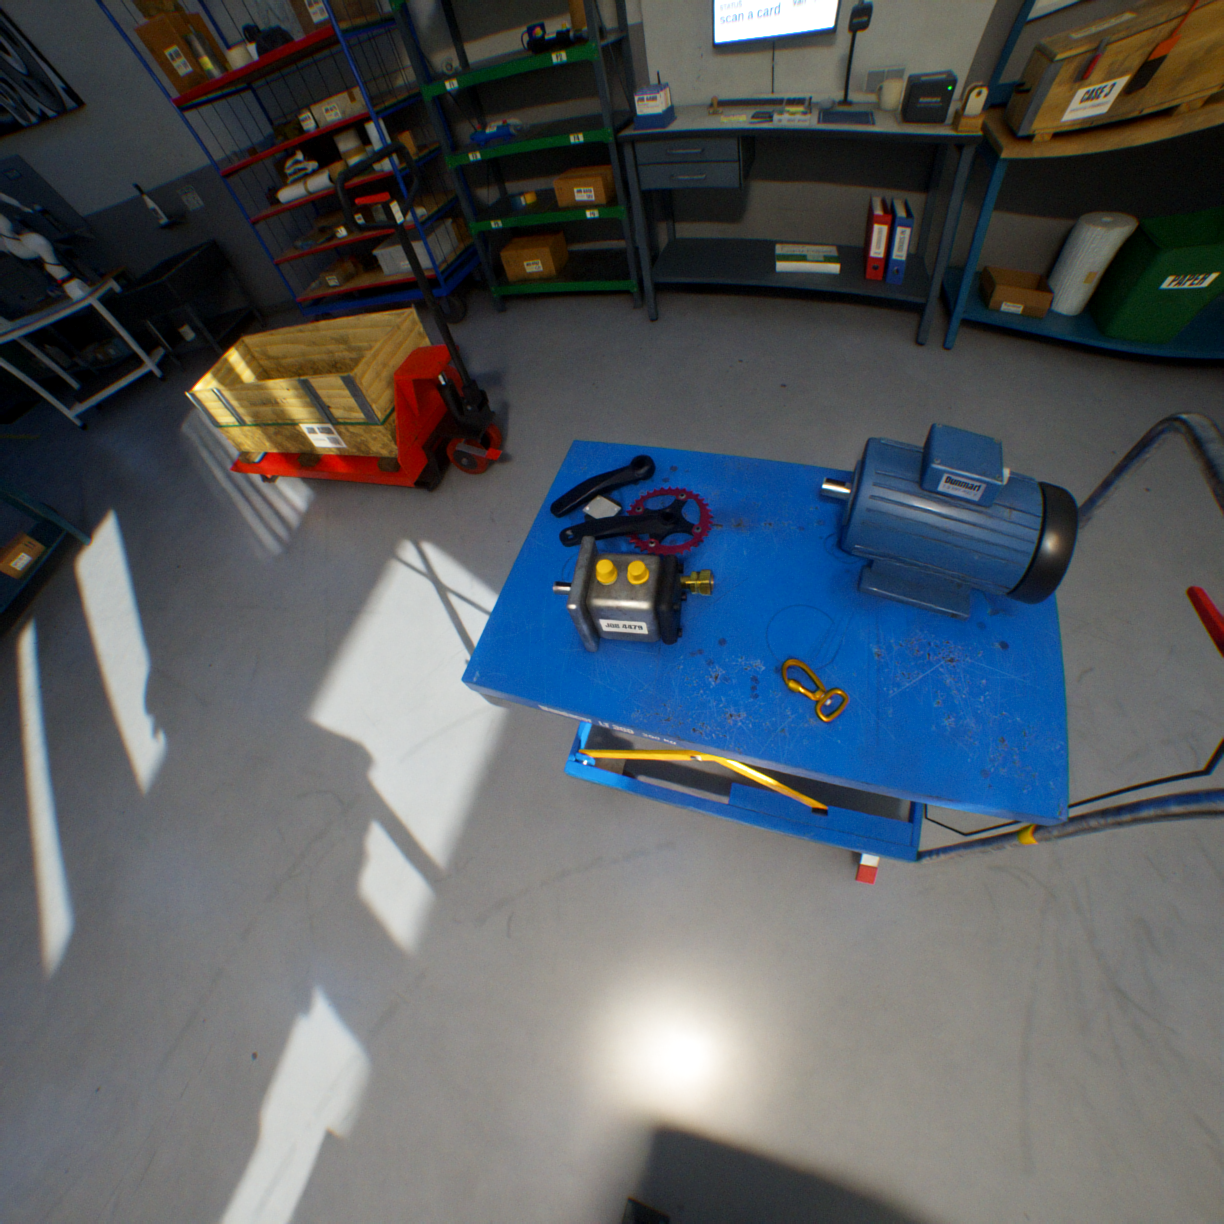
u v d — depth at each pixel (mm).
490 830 1364
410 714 1589
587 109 2023
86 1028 1203
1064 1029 854
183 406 3299
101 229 3294
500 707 1547
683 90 1818
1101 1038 834
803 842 1208
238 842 1459
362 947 1246
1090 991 875
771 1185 826
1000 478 494
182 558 2276
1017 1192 757
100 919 1378
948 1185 775
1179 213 1586
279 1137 999
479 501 2011
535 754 1454
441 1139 966
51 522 2642
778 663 667
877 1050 928
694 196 2301
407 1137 974
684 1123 925
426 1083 1042
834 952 1064
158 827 1531
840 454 1808
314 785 1520
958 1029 907
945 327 2114
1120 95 1155
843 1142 843
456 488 2076
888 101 1491
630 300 2615
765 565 745
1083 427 1682
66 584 2492
